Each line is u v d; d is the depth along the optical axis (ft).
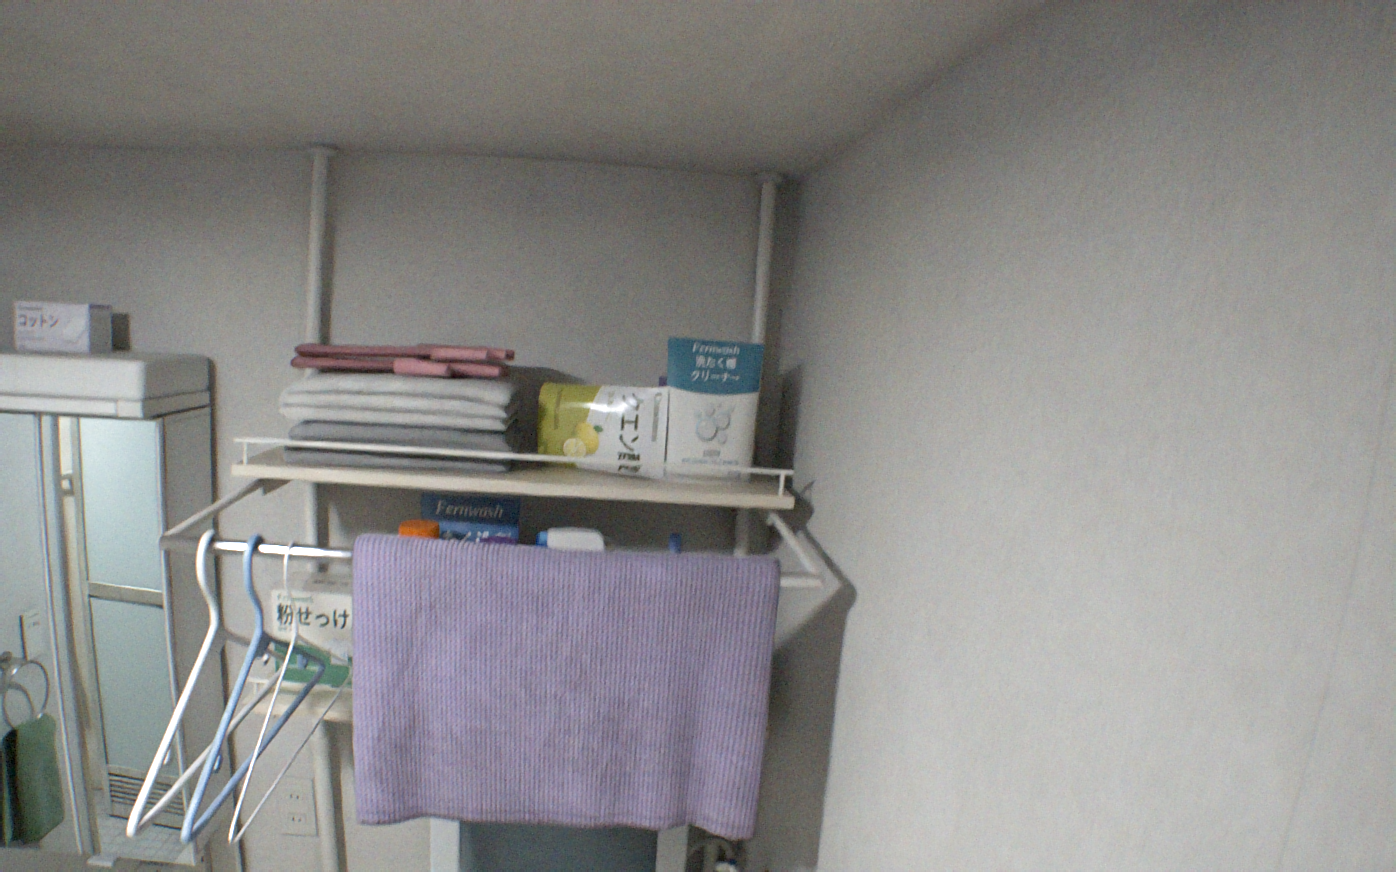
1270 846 0.983
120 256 3.910
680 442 3.572
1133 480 1.380
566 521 4.363
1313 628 0.954
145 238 3.909
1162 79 1.296
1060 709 1.558
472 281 4.116
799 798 3.477
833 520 3.278
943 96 2.296
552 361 4.220
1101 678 1.429
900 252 2.647
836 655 3.115
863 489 2.925
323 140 3.701
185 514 3.793
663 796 2.797
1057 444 1.648
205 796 4.010
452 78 2.681
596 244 4.143
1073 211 1.601
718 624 2.731
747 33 2.121
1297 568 0.989
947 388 2.234
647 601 2.686
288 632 3.623
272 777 4.453
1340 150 0.935
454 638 2.650
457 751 2.712
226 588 4.251
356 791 2.669
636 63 2.451
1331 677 0.918
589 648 2.693
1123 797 1.320
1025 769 1.667
